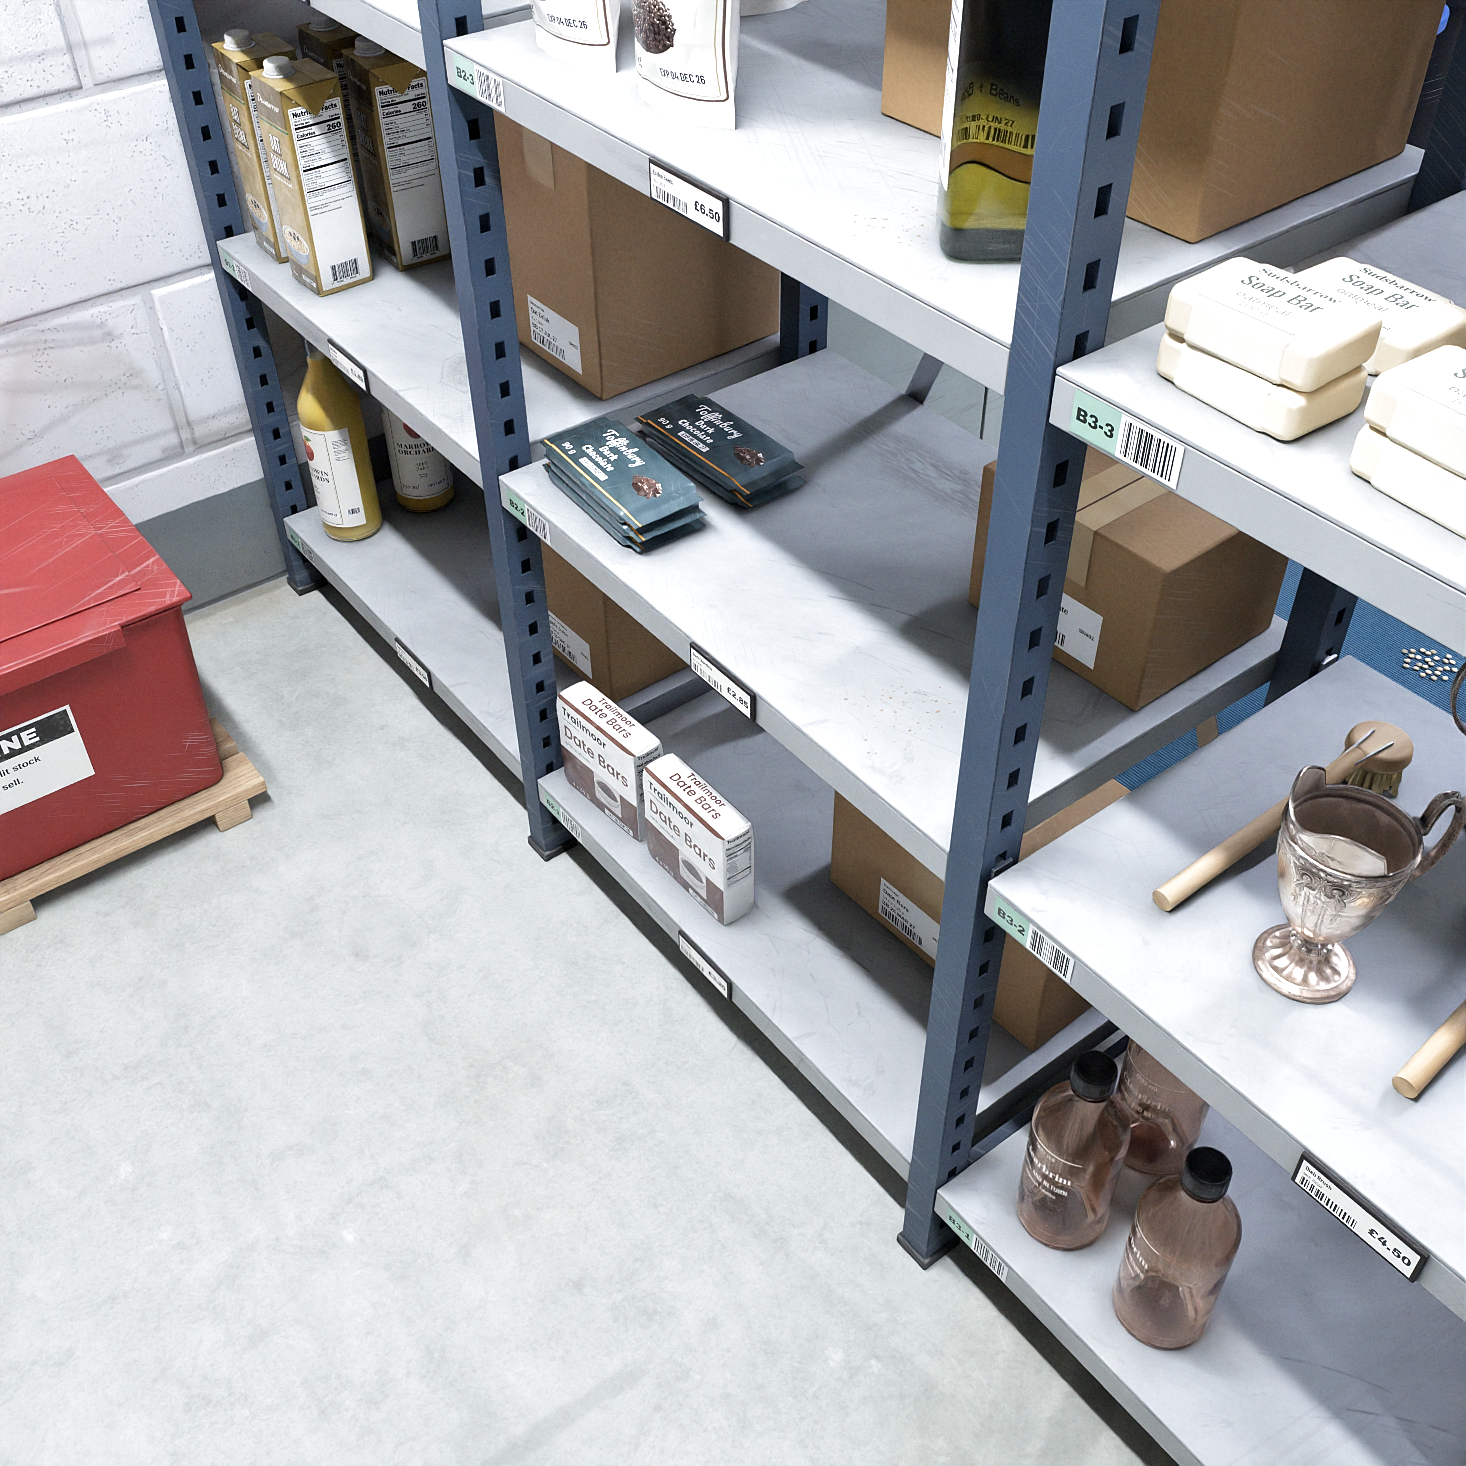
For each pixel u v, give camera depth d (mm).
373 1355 1319
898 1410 1281
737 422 1425
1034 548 863
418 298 1668
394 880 1724
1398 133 966
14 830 1632
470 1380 1302
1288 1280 1230
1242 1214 1273
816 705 1170
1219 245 887
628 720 1551
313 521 2026
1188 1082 946
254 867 1740
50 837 1665
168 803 1740
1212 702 1191
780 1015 1427
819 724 1154
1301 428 724
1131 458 768
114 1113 1500
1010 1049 1397
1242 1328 1201
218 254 1789
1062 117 713
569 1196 1430
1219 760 1118
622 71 1102
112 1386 1300
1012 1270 1243
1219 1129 1333
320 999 1601
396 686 1971
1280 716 1153
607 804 1604
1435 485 671
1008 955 1354
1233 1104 919
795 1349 1320
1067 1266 1240
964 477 1401
